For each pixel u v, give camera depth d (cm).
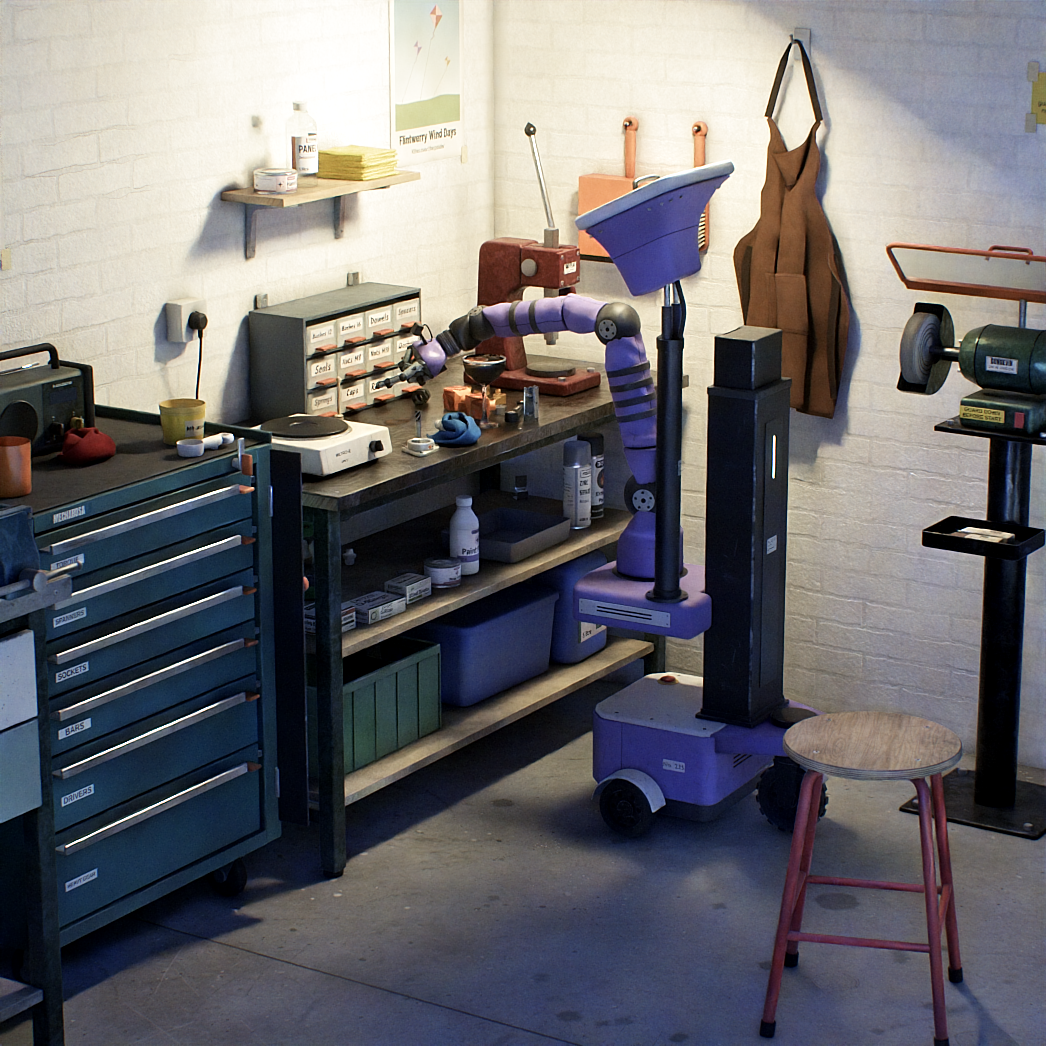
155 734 510.2
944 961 525.0
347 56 618.4
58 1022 478.1
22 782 459.5
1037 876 565.8
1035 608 619.7
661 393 562.3
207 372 592.2
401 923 542.3
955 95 603.8
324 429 562.8
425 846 581.6
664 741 581.6
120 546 499.3
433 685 600.4
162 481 506.4
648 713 588.0
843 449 637.8
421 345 596.7
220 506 522.2
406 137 641.4
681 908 549.6
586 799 608.4
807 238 626.4
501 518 646.0
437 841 584.3
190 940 534.3
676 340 558.7
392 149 612.9
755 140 633.2
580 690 681.4
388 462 567.2
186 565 516.0
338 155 605.6
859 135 618.5
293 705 541.2
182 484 511.4
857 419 634.2
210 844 534.2
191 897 554.9
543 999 508.5
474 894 556.5
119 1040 491.9
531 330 591.1
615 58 648.8
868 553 640.1
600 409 619.3
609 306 580.9
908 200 615.3
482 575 608.2
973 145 604.0
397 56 634.0
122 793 509.5
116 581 494.8
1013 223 602.7
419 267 653.6
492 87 669.0
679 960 525.4
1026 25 591.4
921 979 517.1
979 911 548.2
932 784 502.3
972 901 553.1
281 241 607.5
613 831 589.9
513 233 675.2
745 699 579.2
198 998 508.9
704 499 661.5
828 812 600.8
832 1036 493.6
